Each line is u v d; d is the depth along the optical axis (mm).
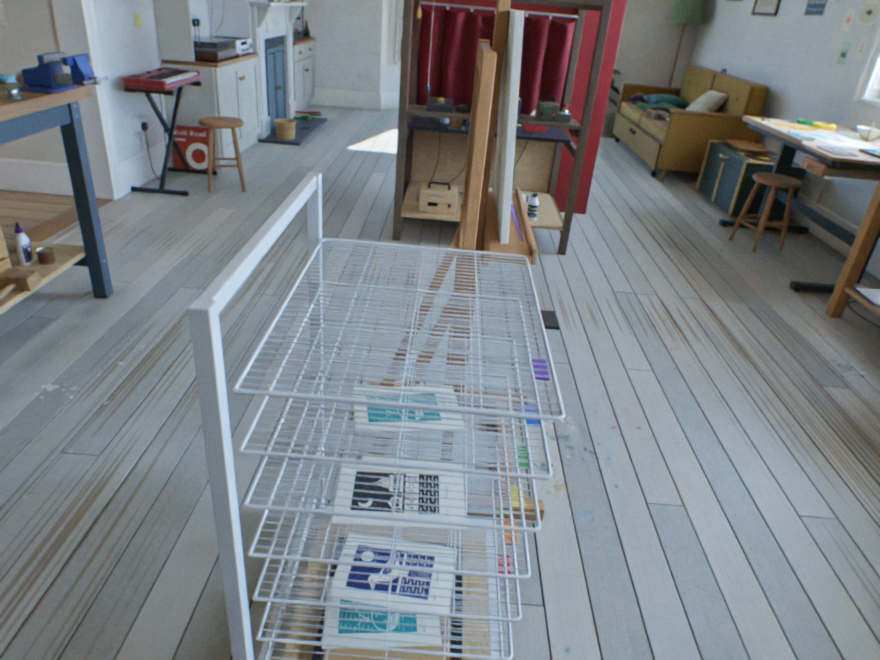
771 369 2701
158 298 2825
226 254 3334
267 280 3087
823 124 4056
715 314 3159
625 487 1955
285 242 3554
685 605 1580
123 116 4004
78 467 1839
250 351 2488
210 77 4459
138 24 4082
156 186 4282
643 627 1513
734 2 6235
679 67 7349
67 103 2292
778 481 2039
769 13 5455
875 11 4073
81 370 2277
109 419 2044
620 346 2775
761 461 2126
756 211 4698
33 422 2000
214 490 799
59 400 2111
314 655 1232
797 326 3111
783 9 5263
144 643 1374
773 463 2121
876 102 3955
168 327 2603
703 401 2431
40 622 1397
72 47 3548
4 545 1572
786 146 4216
